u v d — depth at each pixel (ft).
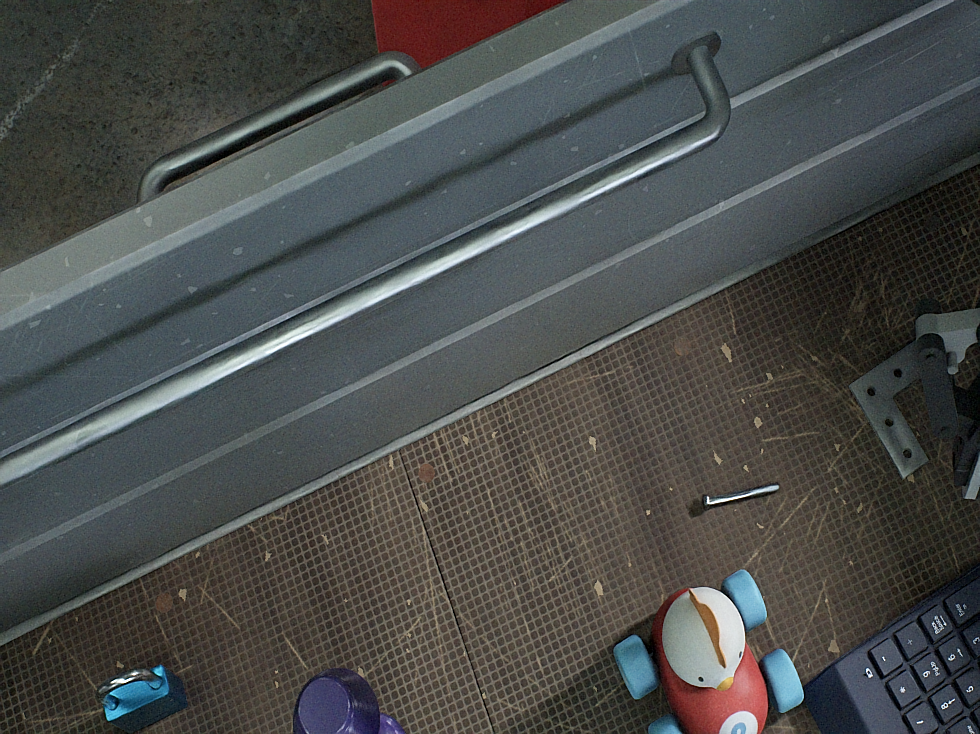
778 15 2.430
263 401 2.777
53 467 2.633
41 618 3.161
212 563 3.162
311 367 2.747
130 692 2.955
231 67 5.597
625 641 2.973
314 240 2.382
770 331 3.217
